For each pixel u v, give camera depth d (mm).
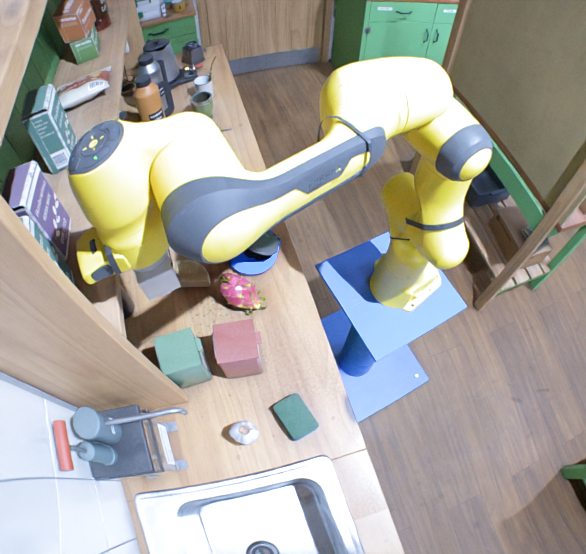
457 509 1503
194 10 2058
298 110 2717
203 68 1533
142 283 485
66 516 500
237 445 843
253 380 920
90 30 879
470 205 2028
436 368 1851
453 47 1493
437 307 1146
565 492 1505
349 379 1812
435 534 1447
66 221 603
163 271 493
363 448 846
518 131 1347
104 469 617
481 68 1410
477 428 1698
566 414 1703
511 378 1817
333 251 2152
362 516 765
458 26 1393
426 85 444
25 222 432
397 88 429
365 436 1694
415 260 956
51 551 445
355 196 2338
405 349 1884
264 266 1044
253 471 815
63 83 867
